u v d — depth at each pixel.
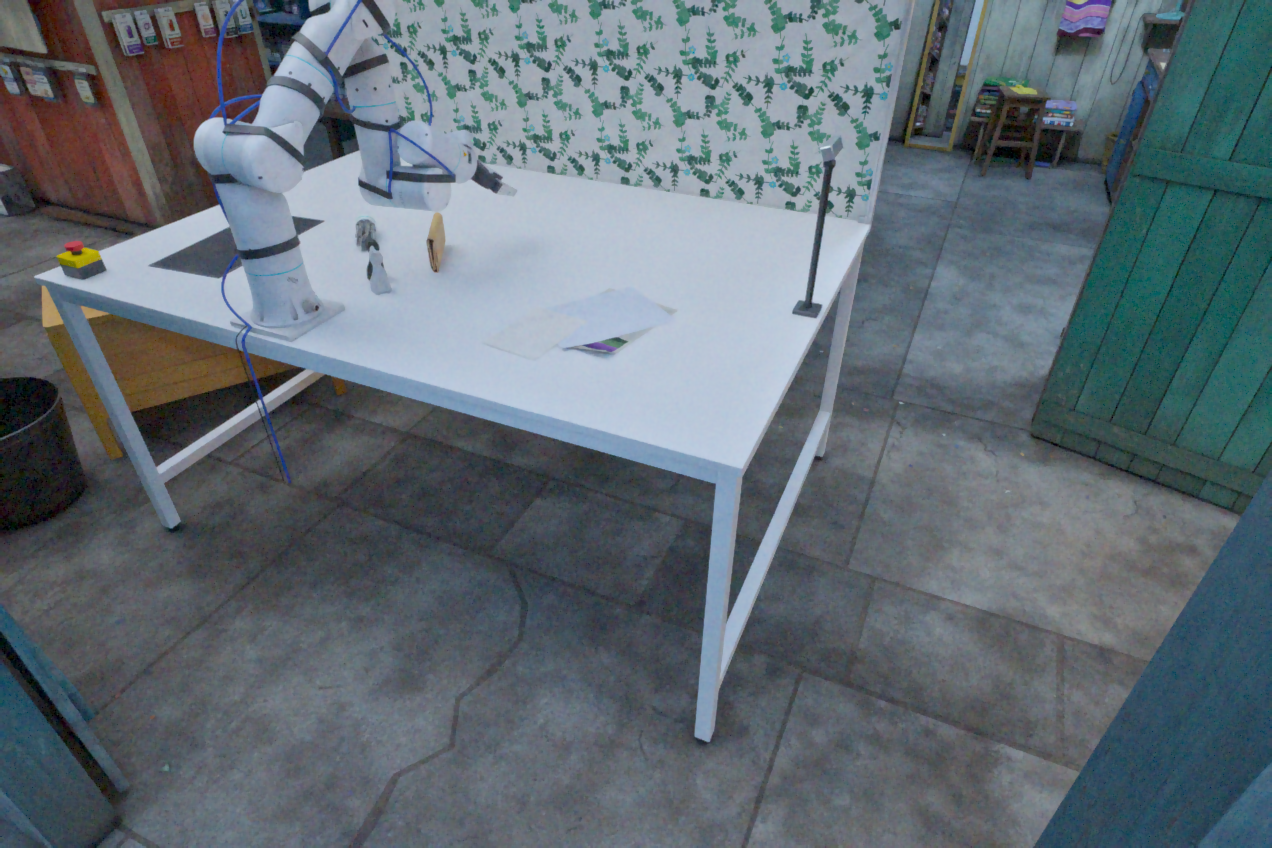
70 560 2.380
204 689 2.009
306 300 1.740
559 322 1.782
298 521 2.529
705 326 1.777
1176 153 2.251
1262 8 2.006
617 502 2.617
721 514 1.445
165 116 4.366
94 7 3.891
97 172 4.524
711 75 2.279
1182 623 0.356
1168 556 2.428
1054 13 5.379
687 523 2.537
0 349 3.420
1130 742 0.380
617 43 2.342
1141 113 4.701
